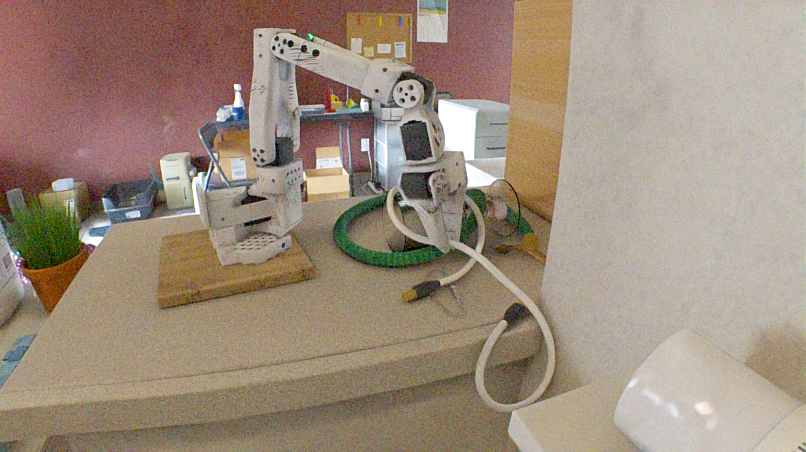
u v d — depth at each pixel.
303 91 3.593
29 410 0.259
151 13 2.939
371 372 0.342
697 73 0.205
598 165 0.303
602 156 0.297
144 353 0.333
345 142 3.881
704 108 0.206
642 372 0.164
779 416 0.117
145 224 0.610
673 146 0.233
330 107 3.371
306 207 0.678
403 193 0.416
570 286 0.351
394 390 0.358
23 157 2.961
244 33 3.254
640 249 0.271
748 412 0.123
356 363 0.337
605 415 0.203
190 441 0.339
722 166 0.200
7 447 0.318
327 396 0.338
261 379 0.316
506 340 0.377
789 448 0.108
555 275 0.370
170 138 3.377
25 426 0.262
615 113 0.278
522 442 0.203
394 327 0.384
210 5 3.076
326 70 0.378
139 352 0.334
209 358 0.335
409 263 0.477
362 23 3.508
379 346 0.361
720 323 0.209
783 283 0.170
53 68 2.807
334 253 0.525
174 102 3.279
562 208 0.351
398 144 4.045
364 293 0.439
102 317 0.377
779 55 0.158
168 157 3.238
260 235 0.500
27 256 0.488
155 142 3.345
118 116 3.156
